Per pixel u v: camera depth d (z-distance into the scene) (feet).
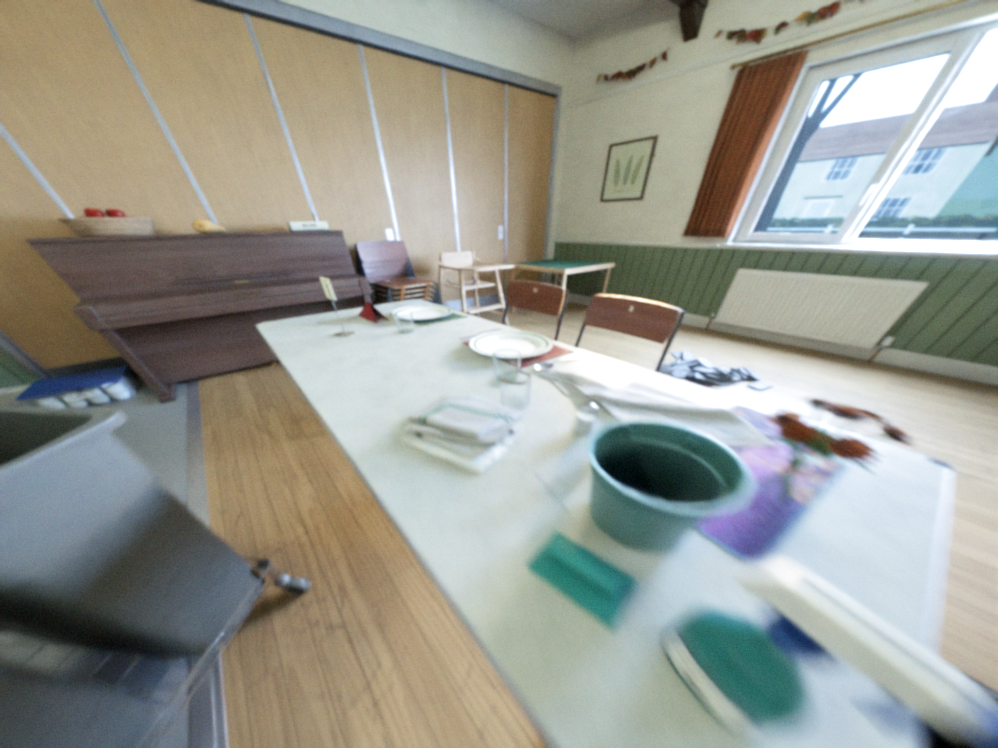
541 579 1.200
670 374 7.292
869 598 1.132
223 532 3.723
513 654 1.003
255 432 5.515
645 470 1.531
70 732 1.579
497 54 8.488
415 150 8.628
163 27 5.462
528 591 1.173
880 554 1.278
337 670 2.554
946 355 6.915
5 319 6.042
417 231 9.763
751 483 1.055
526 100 9.694
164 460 4.892
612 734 0.844
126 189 6.104
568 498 1.562
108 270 5.632
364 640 2.735
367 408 2.354
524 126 10.068
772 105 7.034
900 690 0.493
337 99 7.205
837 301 7.584
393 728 2.256
